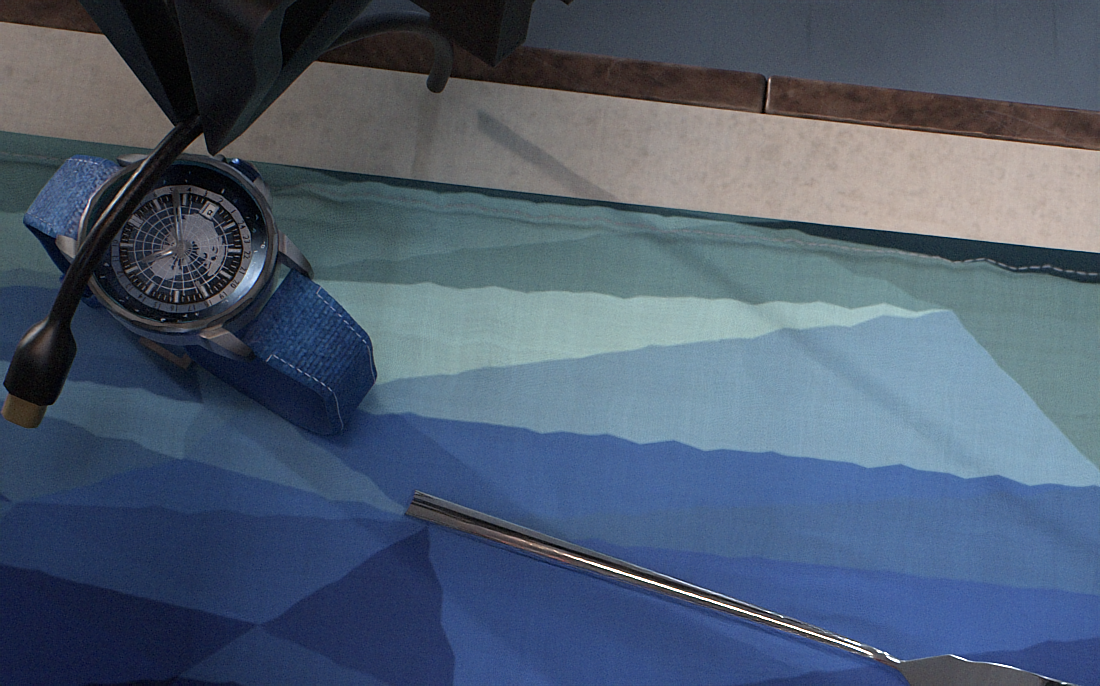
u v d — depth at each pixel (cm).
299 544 74.4
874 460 75.7
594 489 75.1
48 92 77.1
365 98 77.5
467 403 75.5
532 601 74.3
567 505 75.0
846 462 75.7
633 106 77.9
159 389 75.2
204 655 73.5
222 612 73.8
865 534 75.2
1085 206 77.8
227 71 62.4
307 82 77.5
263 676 73.5
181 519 74.4
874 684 74.3
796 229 77.1
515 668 73.9
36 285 75.7
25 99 77.0
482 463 75.1
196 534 74.3
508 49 58.8
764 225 77.1
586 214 76.9
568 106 77.8
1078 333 76.9
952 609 74.9
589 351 76.0
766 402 75.9
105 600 73.8
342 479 74.8
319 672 73.6
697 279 76.6
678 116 77.9
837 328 76.6
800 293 76.7
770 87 78.3
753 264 76.8
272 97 66.5
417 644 73.9
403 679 73.6
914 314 76.8
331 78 77.6
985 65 151.9
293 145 77.1
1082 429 76.2
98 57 77.4
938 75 151.6
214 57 62.2
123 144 76.9
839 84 78.4
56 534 74.1
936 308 76.8
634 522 75.0
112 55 77.4
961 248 77.3
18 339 75.3
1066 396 76.4
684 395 75.9
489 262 76.5
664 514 75.0
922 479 75.7
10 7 77.6
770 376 76.1
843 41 151.8
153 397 75.1
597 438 75.4
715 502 75.2
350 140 77.2
